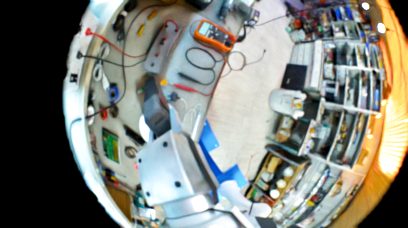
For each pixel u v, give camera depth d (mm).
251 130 1800
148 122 106
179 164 69
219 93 1393
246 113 1685
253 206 429
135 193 242
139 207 163
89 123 116
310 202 1129
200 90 473
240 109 1611
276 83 2001
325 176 1205
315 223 699
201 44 440
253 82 1680
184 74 413
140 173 63
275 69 1939
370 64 915
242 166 1827
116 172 205
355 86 1396
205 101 493
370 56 1055
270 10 1711
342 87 1661
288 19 2074
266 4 1637
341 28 1666
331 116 1722
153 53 304
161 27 324
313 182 1443
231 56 1412
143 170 65
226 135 1535
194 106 466
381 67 669
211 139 1393
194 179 69
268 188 1751
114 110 247
